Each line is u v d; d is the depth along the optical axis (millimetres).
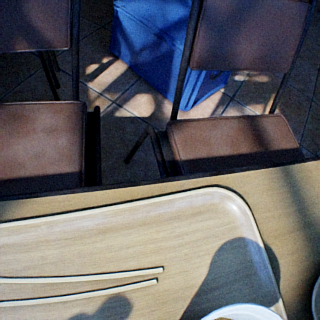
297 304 283
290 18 580
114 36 1395
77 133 644
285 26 595
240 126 748
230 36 591
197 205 322
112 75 1400
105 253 278
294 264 310
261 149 719
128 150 1196
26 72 1320
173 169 695
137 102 1337
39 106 665
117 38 1397
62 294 249
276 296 271
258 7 544
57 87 1163
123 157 1175
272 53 650
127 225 297
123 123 1261
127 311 252
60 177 580
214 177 352
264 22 577
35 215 287
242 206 320
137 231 296
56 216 274
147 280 272
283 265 307
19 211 285
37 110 657
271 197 352
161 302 263
